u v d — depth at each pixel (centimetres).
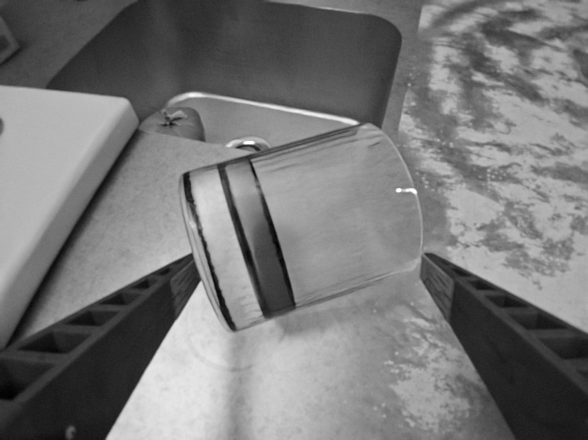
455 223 23.2
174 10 43.2
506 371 9.0
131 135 28.0
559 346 8.4
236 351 19.6
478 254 22.0
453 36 34.3
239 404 18.2
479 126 27.7
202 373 19.0
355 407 17.9
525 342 8.2
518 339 8.5
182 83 52.1
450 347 19.2
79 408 7.6
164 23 44.5
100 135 24.8
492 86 30.2
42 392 6.5
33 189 22.3
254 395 18.4
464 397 17.9
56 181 22.5
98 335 8.6
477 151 26.3
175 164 26.7
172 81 51.1
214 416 17.9
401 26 35.4
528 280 20.9
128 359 9.9
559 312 19.8
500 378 9.3
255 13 40.7
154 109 41.9
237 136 48.6
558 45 33.4
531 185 24.5
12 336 20.3
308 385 18.6
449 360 18.8
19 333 20.4
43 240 21.3
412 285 21.2
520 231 22.7
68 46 36.4
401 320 20.1
